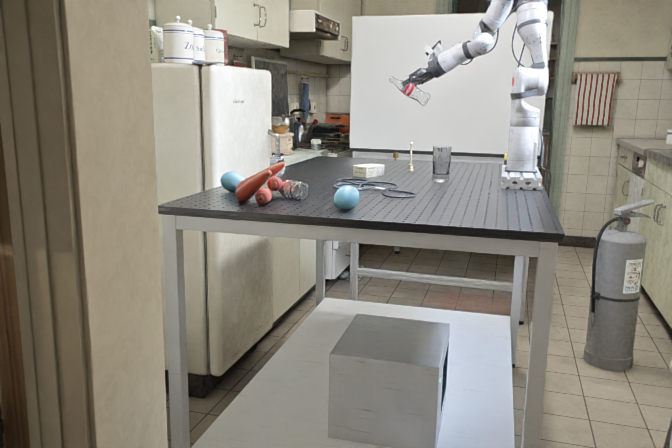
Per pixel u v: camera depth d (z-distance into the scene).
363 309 2.855
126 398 1.041
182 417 1.665
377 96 3.313
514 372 2.762
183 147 2.267
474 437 1.800
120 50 0.957
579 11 4.795
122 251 0.998
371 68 3.294
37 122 0.870
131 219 1.016
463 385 2.121
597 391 2.601
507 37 3.068
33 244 0.908
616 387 2.642
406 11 5.139
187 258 2.354
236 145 2.395
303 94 4.745
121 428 1.034
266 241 2.769
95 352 0.951
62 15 0.840
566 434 2.264
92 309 0.936
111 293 0.979
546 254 1.336
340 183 1.971
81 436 0.962
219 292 2.355
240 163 2.442
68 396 0.954
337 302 2.945
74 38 0.858
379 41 3.254
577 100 4.833
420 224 1.382
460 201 1.691
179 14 2.794
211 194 1.735
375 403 1.723
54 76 0.849
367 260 4.592
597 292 2.793
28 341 0.941
